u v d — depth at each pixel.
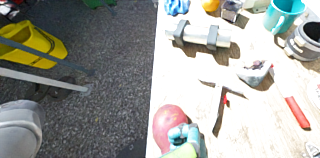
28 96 1.262
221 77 0.329
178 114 0.248
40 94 1.256
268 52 0.352
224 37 0.331
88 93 1.227
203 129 0.270
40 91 1.252
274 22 0.354
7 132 0.152
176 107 0.262
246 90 0.303
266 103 0.282
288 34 0.376
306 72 0.308
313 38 0.330
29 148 0.157
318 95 0.248
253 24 0.416
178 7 0.492
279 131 0.251
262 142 0.245
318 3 0.349
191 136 0.140
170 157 0.110
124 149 0.899
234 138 0.255
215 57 0.365
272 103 0.280
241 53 0.361
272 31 0.357
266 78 0.313
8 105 0.218
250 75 0.293
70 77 1.360
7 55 1.146
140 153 0.874
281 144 0.240
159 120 0.235
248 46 0.371
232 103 0.291
